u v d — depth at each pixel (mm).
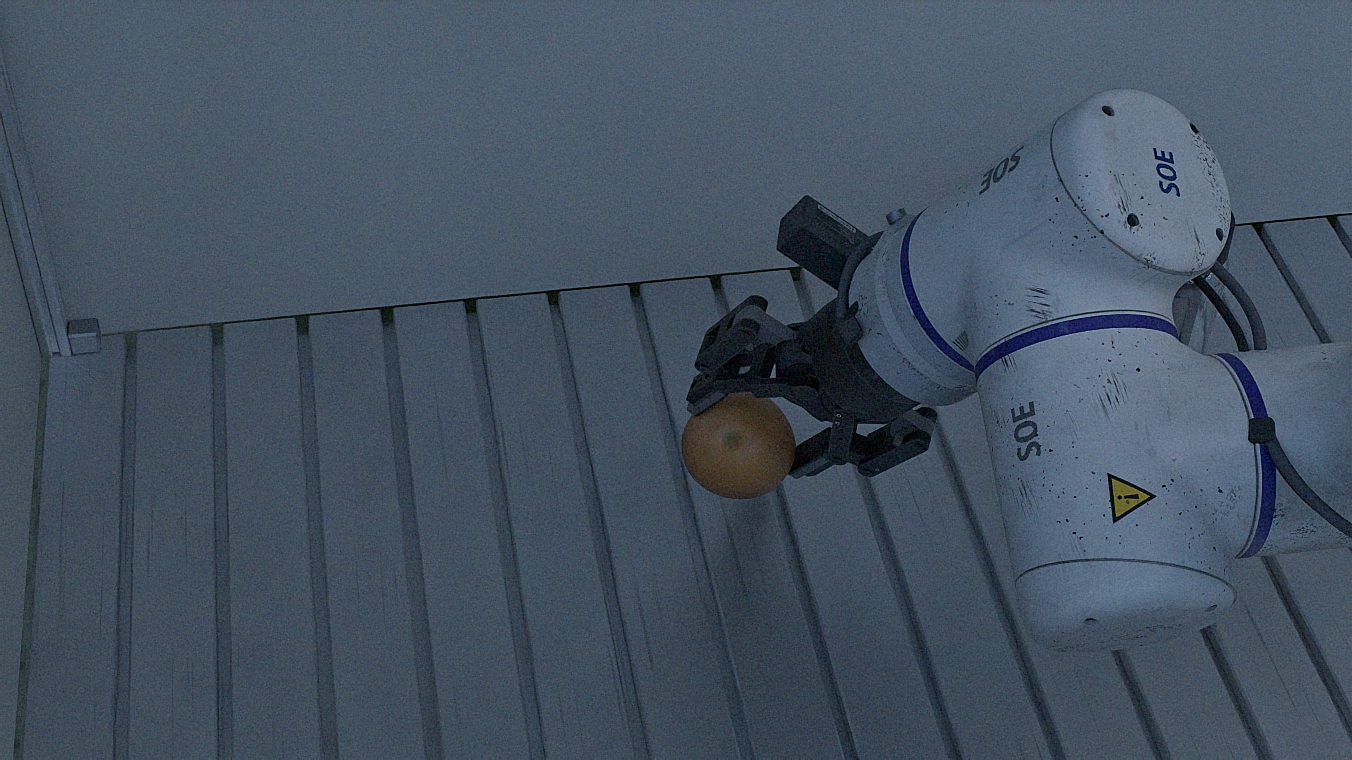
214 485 1352
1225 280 1043
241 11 1288
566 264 1473
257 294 1445
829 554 1310
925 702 1226
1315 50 1455
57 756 1186
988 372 1000
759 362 1197
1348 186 1551
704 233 1475
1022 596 973
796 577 1311
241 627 1258
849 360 1120
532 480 1352
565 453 1370
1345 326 1477
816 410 1199
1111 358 966
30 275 1375
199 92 1323
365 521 1323
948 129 1448
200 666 1235
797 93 1404
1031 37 1405
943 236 1036
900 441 1200
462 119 1372
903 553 1312
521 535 1317
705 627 1265
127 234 1390
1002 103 1440
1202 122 1483
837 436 1204
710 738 1204
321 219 1409
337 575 1289
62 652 1241
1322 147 1519
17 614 1242
